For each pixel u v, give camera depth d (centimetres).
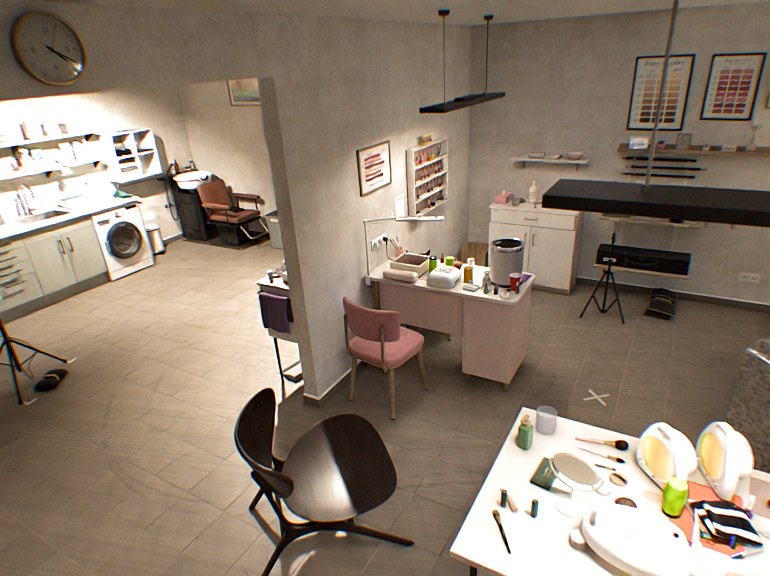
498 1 268.0
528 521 175.8
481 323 352.7
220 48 237.5
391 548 255.6
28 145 555.3
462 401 361.0
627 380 372.4
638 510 168.6
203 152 730.1
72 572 252.5
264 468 211.1
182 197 712.7
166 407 373.9
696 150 430.6
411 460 310.9
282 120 281.8
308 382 359.8
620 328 441.4
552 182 502.6
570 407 348.1
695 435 316.3
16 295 518.3
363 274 386.4
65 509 289.9
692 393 354.3
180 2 196.1
